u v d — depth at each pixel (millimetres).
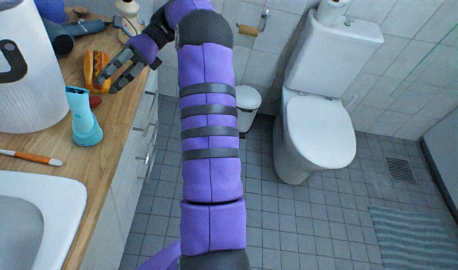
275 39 1655
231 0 1497
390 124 2165
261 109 2101
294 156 1503
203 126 433
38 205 614
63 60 881
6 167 668
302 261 1564
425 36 1613
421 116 2088
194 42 457
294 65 1589
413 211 1910
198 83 444
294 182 1794
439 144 2073
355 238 1710
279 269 1514
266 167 1864
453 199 1914
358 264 1623
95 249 750
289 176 1747
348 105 1914
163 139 1822
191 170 434
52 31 817
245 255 452
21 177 639
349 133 1543
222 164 430
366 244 1703
